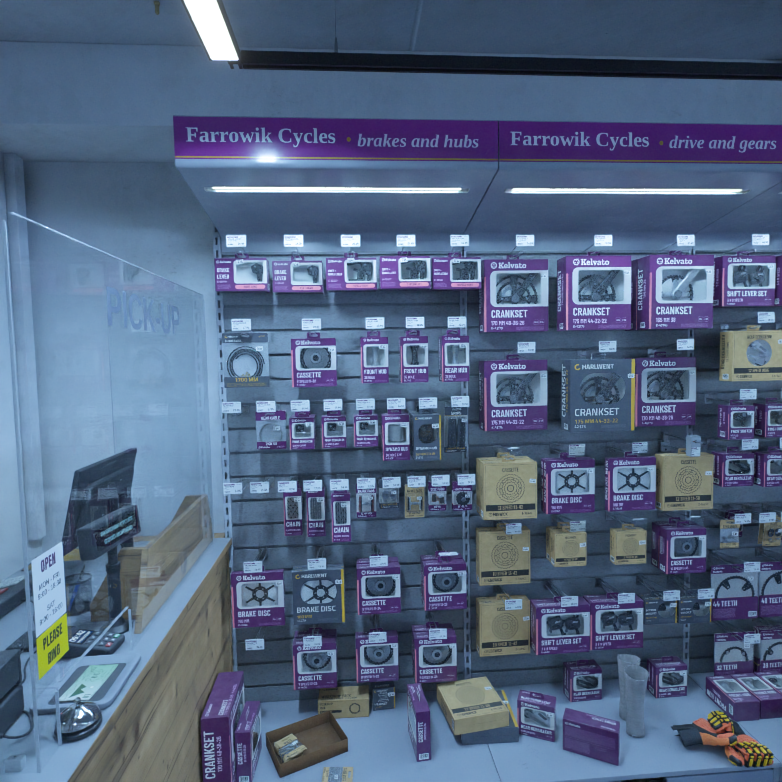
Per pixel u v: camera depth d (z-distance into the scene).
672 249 2.296
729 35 1.839
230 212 1.936
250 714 1.920
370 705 2.244
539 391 2.229
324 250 2.183
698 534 2.193
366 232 2.164
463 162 1.663
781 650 2.301
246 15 1.682
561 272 2.110
